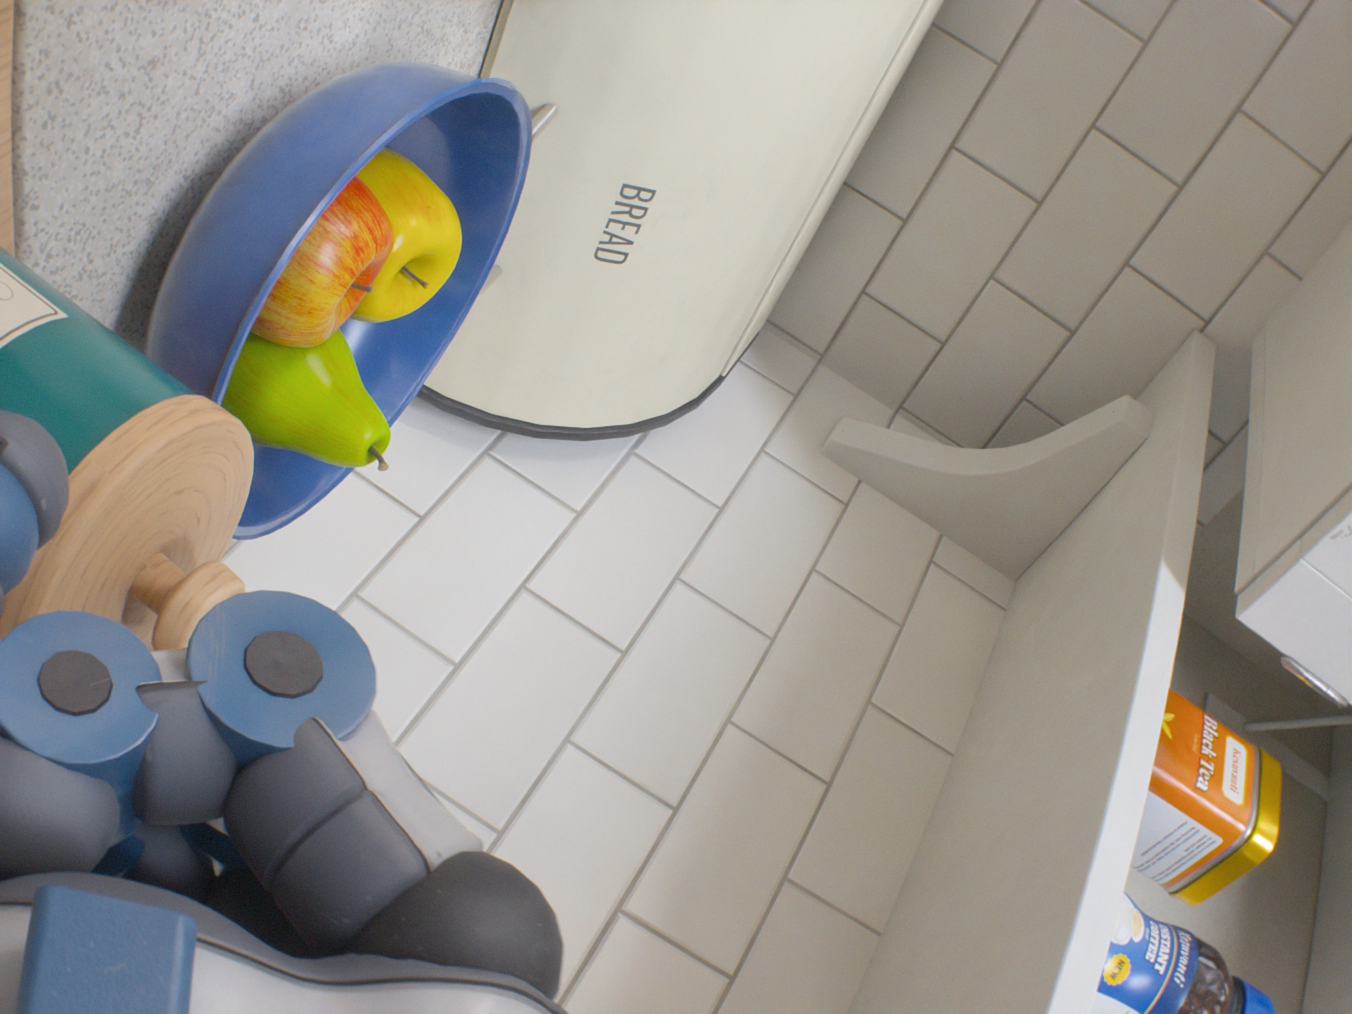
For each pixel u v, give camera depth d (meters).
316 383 0.481
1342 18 0.622
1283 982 0.753
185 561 0.302
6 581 0.152
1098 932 0.451
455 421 0.823
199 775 0.122
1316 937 0.782
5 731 0.110
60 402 0.251
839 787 0.738
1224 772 0.576
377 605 0.710
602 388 0.777
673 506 0.842
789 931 0.661
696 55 0.579
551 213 0.661
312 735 0.125
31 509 0.156
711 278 0.728
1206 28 0.677
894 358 0.961
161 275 0.450
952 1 0.755
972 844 0.634
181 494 0.277
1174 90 0.716
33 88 0.310
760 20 0.567
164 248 0.440
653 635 0.766
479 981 0.110
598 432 0.811
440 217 0.502
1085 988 0.431
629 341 0.747
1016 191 0.821
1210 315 0.801
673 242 0.684
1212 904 0.781
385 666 0.686
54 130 0.332
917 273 0.903
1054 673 0.686
